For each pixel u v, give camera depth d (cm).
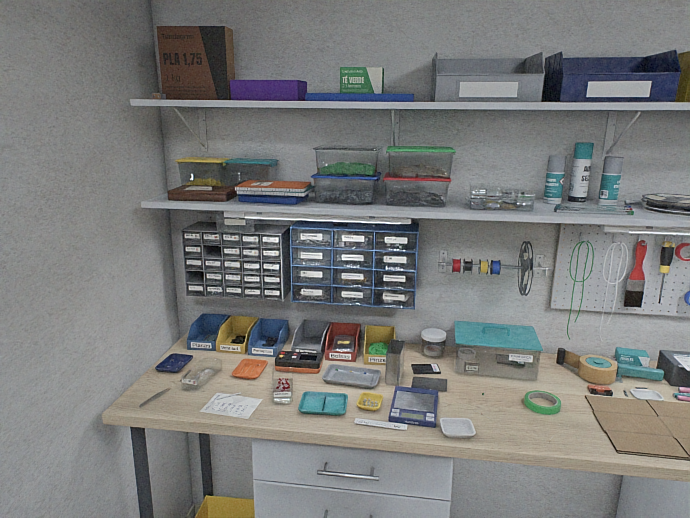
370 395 156.9
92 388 152.2
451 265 173.3
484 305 186.2
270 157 182.6
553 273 179.5
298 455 146.9
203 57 158.2
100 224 152.0
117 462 167.5
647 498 174.3
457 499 209.7
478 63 161.9
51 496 137.4
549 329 185.2
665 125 162.4
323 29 168.7
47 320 132.1
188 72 159.9
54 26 130.0
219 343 184.5
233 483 223.3
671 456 132.2
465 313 188.0
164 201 162.5
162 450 197.8
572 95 139.1
